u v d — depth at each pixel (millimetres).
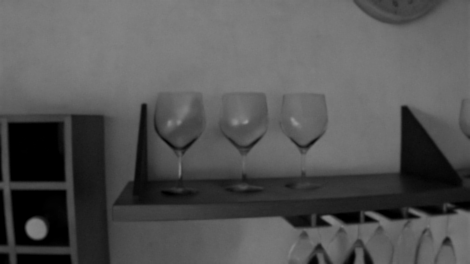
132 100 892
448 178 810
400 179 892
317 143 971
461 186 774
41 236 563
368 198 716
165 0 895
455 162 1047
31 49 846
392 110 1004
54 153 822
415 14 955
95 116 780
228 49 925
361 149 993
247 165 943
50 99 859
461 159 1050
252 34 933
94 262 716
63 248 589
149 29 891
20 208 610
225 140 932
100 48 874
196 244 930
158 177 909
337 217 763
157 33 895
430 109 1025
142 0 886
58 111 863
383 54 994
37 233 562
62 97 864
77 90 869
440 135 1034
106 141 885
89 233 689
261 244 957
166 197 710
